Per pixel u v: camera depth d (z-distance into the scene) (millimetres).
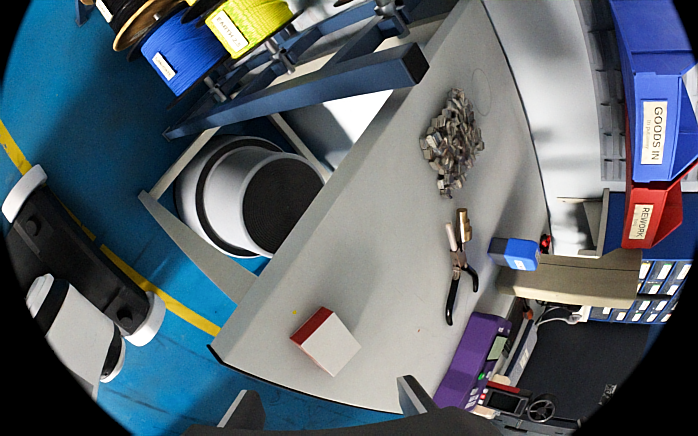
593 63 409
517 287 433
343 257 239
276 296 198
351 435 70
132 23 568
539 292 405
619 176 518
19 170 542
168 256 912
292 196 795
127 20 562
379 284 267
